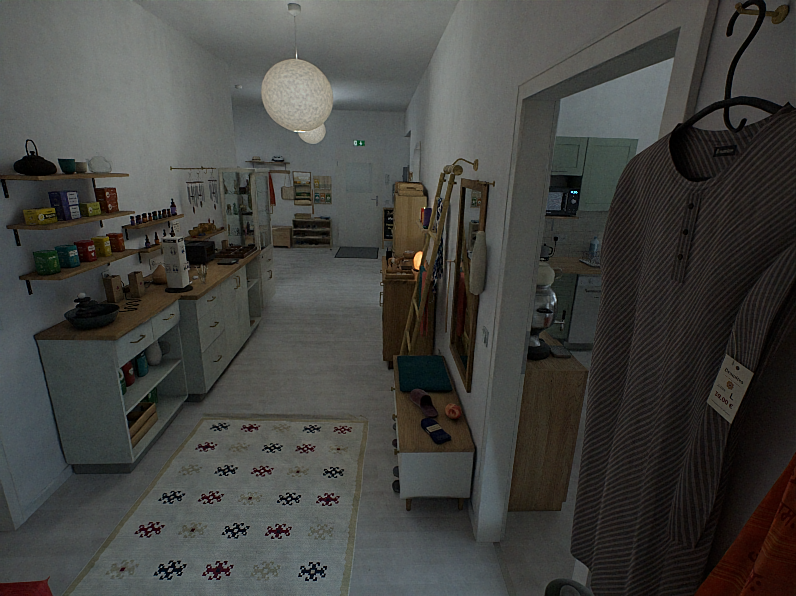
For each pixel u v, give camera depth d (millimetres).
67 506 2319
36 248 2281
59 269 2260
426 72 4932
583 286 4238
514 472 2288
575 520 999
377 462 2722
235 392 3495
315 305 5689
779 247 514
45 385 2356
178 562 2010
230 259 4094
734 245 558
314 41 4014
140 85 3245
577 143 4089
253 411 3237
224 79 4982
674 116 753
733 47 649
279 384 3640
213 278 3500
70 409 2402
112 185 2917
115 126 2944
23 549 2064
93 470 2550
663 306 703
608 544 867
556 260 4555
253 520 2252
